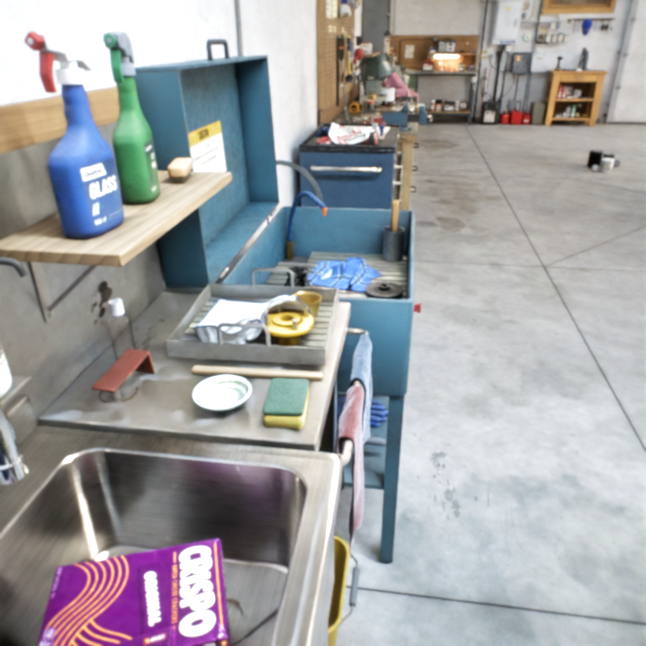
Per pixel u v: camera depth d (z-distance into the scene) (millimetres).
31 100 848
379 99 4896
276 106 2420
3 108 775
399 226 1925
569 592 1598
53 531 774
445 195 5592
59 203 757
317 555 646
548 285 3562
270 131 1875
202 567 706
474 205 5255
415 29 9857
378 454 1664
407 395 2479
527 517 1847
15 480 474
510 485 1979
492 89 10119
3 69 797
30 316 856
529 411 2368
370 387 1218
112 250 740
